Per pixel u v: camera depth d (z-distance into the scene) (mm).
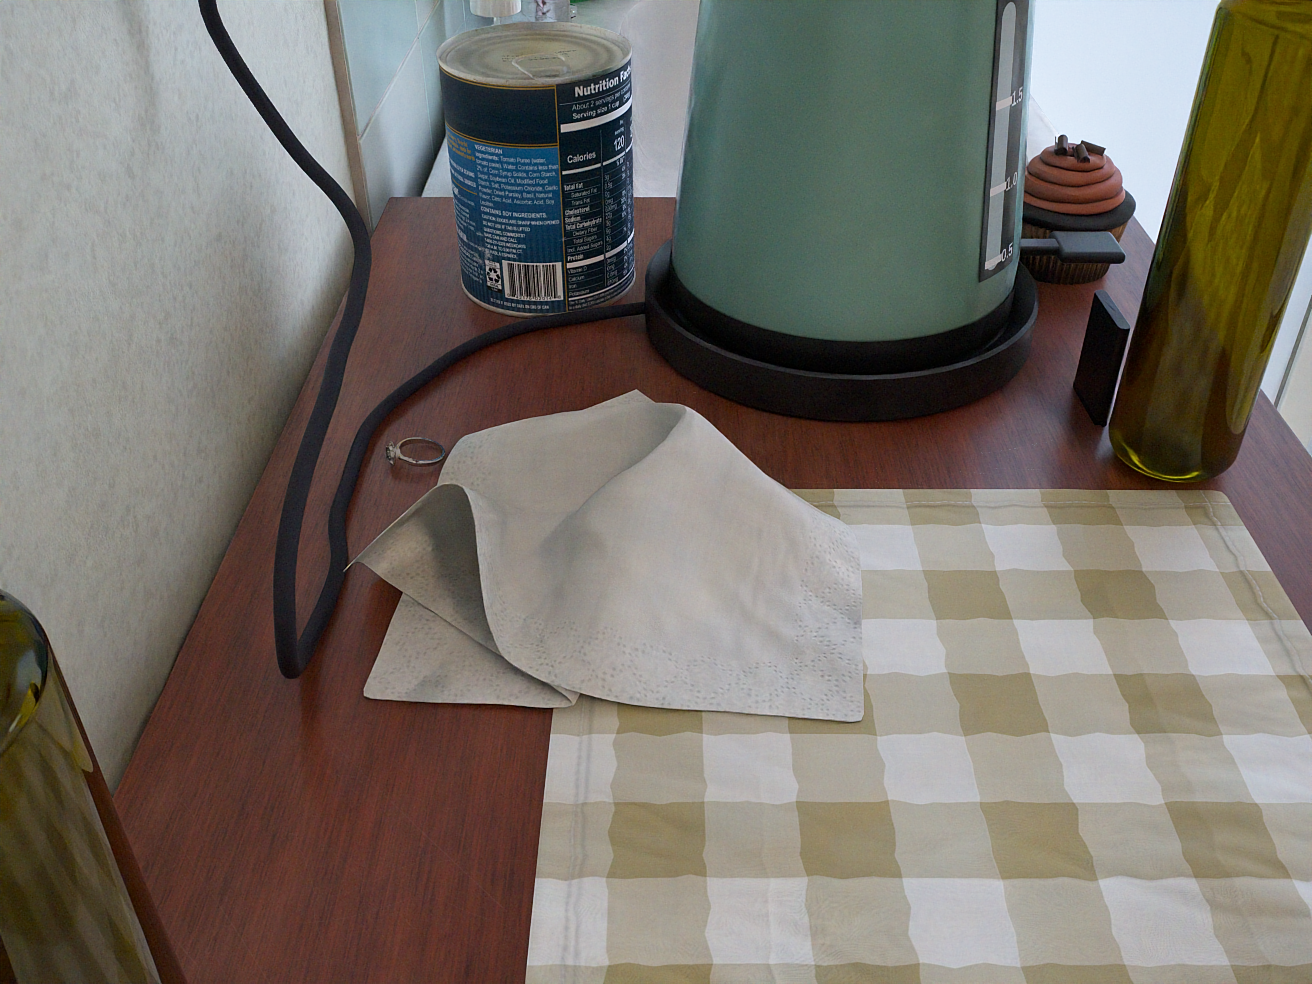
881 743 369
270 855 337
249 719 378
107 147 395
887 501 466
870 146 460
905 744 369
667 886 328
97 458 388
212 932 318
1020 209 518
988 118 469
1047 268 609
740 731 373
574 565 405
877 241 478
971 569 434
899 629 409
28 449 347
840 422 512
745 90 469
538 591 415
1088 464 488
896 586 427
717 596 411
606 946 314
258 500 468
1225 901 324
